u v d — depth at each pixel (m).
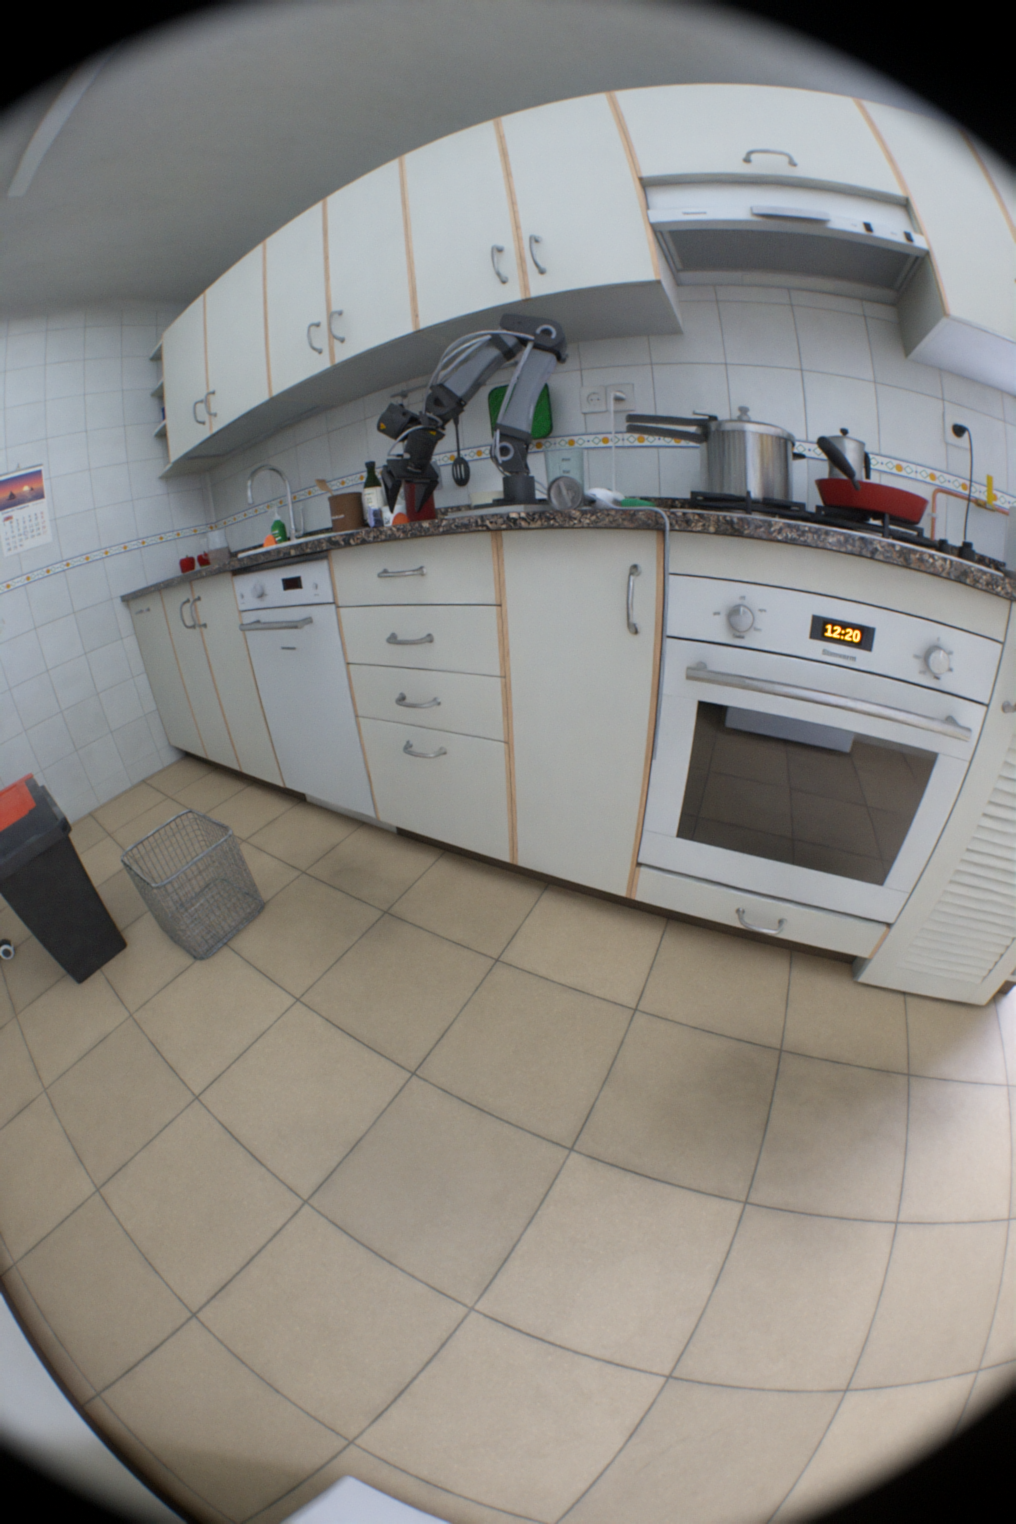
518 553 0.774
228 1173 0.573
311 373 0.983
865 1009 0.712
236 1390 0.198
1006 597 0.329
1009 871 0.477
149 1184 0.515
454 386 0.698
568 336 0.856
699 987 0.879
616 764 0.876
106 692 1.739
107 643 1.685
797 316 0.563
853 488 0.470
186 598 1.410
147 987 0.946
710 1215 0.464
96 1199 0.449
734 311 0.644
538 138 0.334
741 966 0.902
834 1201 0.402
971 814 0.502
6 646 1.256
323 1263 0.448
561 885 1.202
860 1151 0.460
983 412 0.394
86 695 1.652
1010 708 0.386
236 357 1.053
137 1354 0.194
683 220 0.387
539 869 1.119
